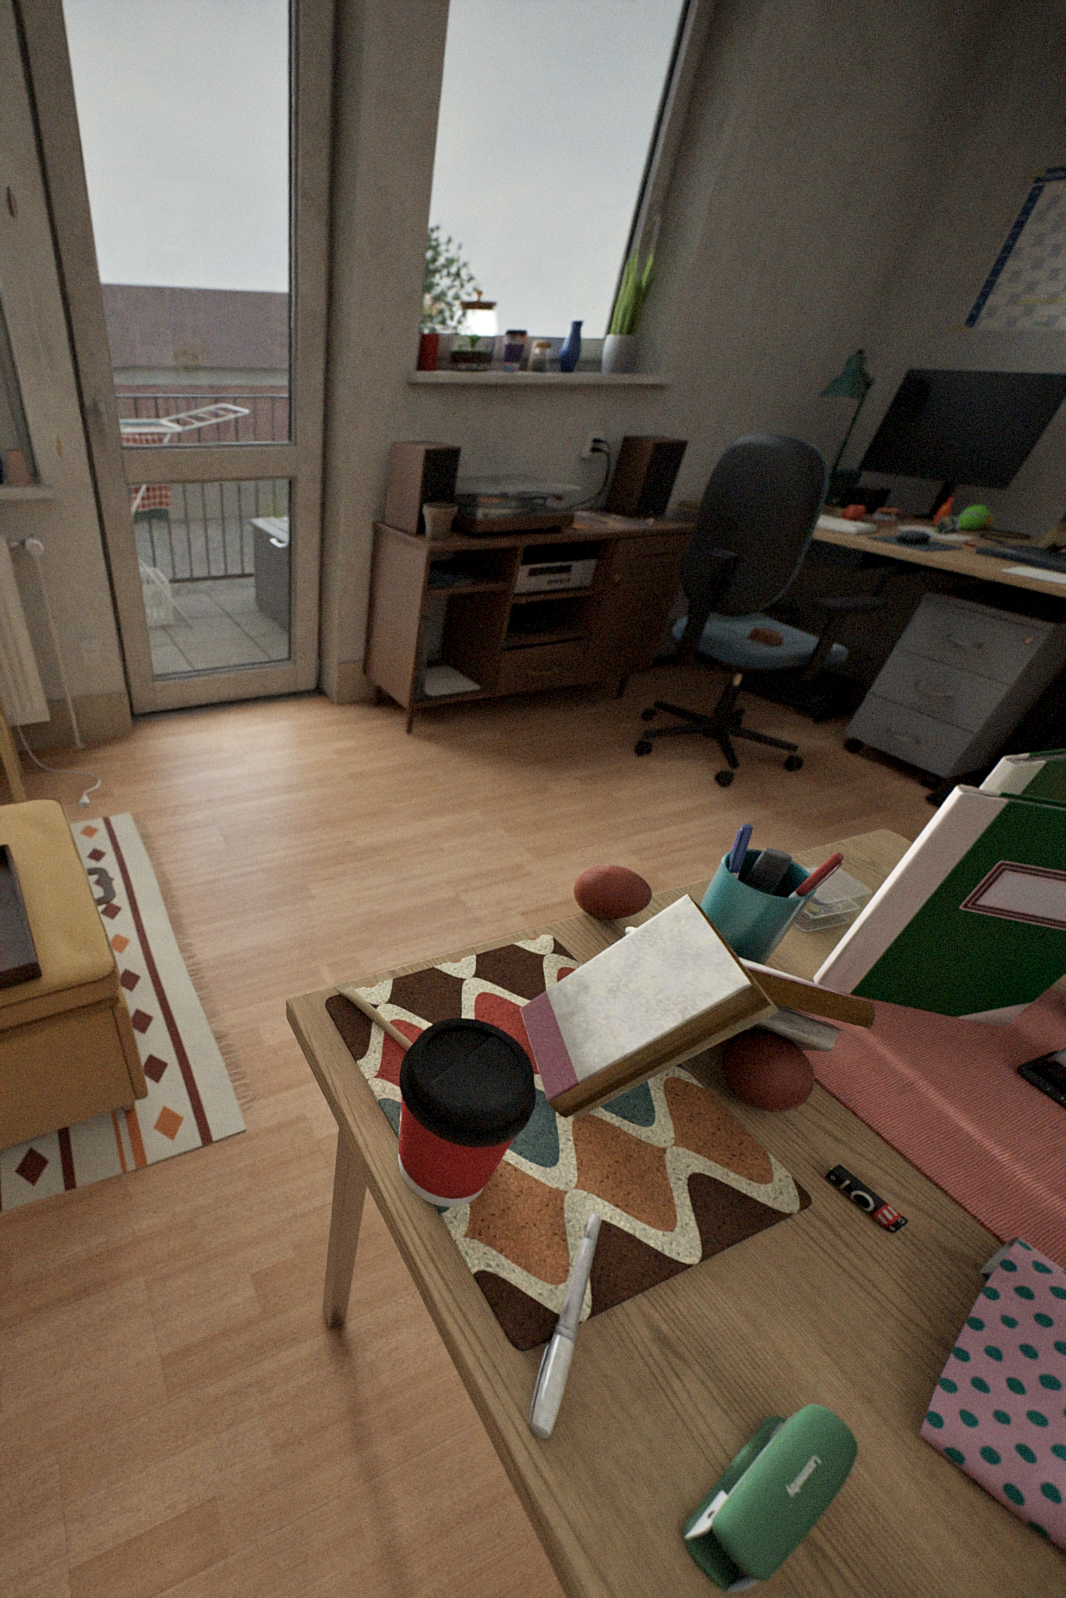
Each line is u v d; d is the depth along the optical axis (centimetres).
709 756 262.8
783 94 218.6
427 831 218.2
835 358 284.1
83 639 240.1
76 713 255.0
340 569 260.4
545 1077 53.5
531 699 302.6
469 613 270.9
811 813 231.3
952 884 54.5
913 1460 37.1
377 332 217.1
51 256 179.1
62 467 208.0
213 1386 100.9
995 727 229.6
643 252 248.1
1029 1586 33.3
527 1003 59.7
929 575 281.4
